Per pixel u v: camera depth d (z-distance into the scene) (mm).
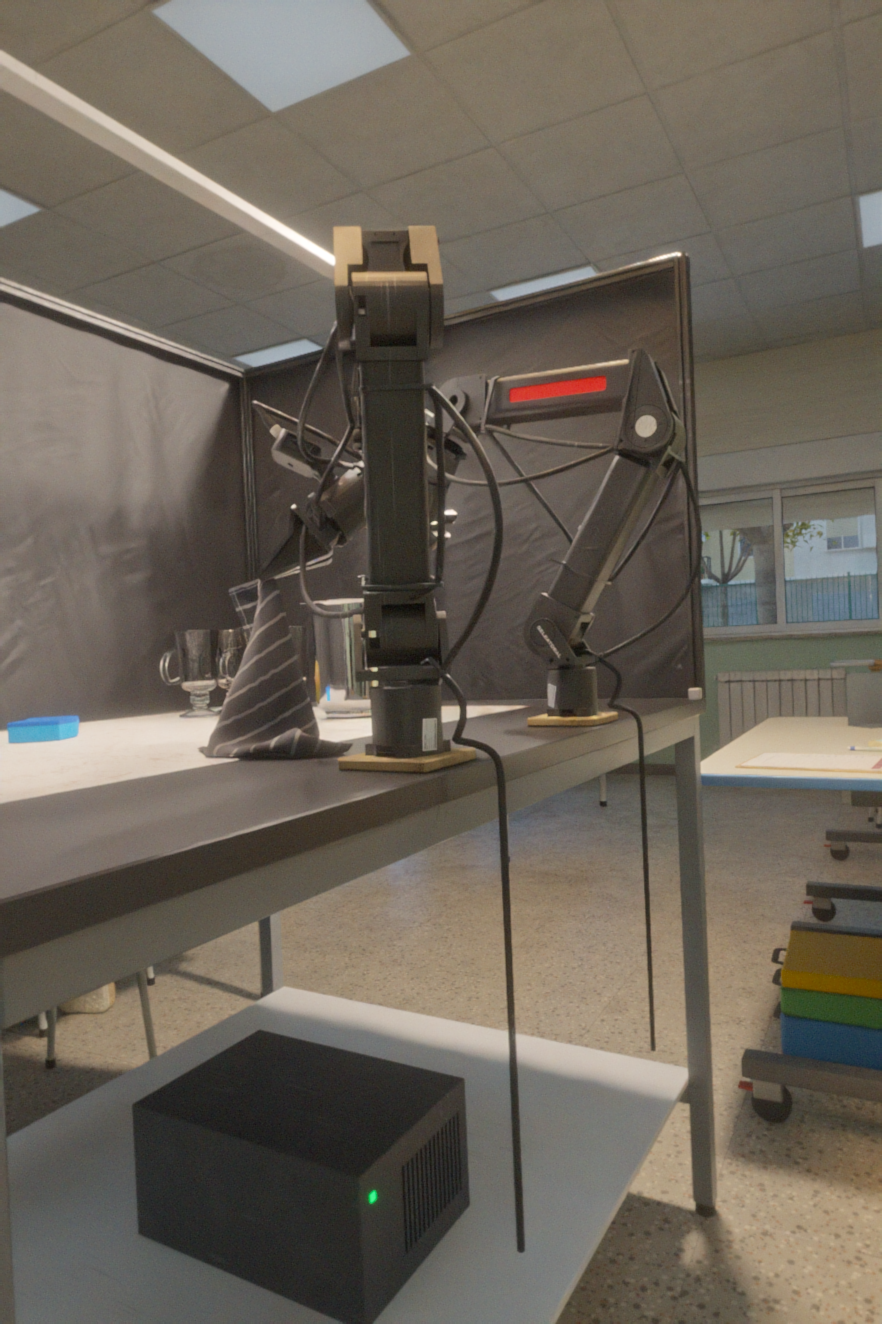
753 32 2776
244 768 765
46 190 3515
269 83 2906
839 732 2171
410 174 3520
